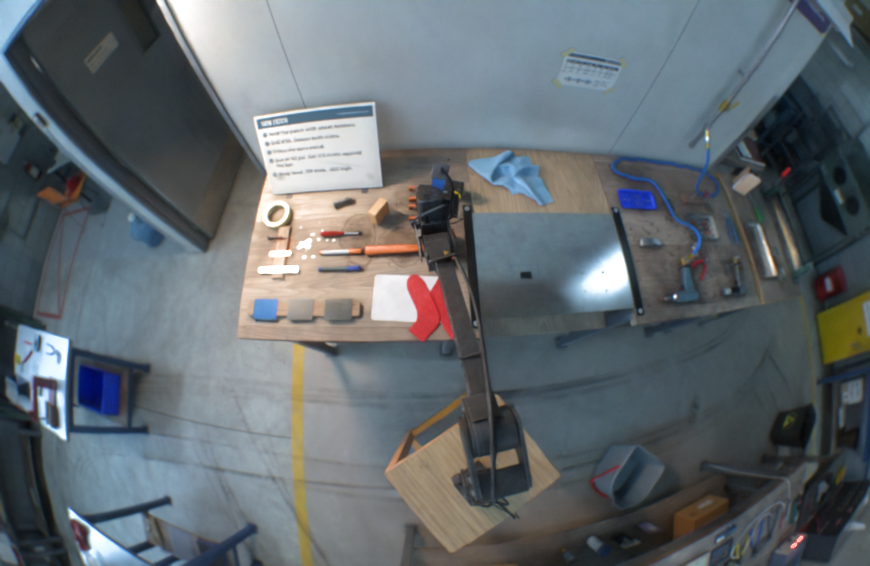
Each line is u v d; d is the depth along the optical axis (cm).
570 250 108.5
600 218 113.7
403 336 97.3
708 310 100.3
